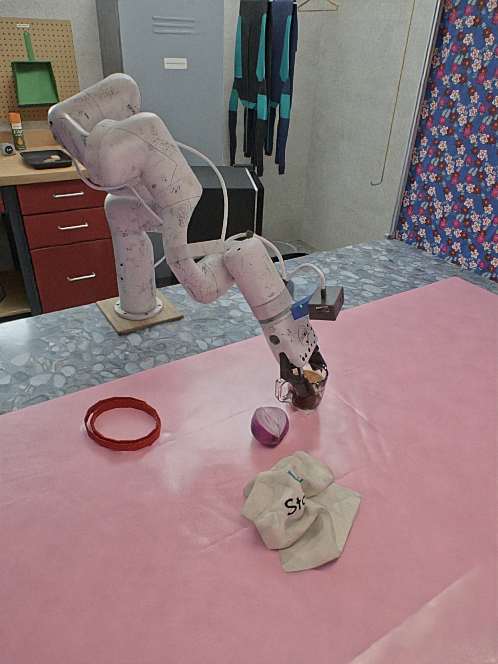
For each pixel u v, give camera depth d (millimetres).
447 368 1115
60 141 831
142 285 1201
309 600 643
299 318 889
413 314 1330
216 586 654
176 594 643
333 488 799
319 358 952
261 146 3030
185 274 839
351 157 3433
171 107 2746
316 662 579
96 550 692
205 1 2572
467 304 1394
